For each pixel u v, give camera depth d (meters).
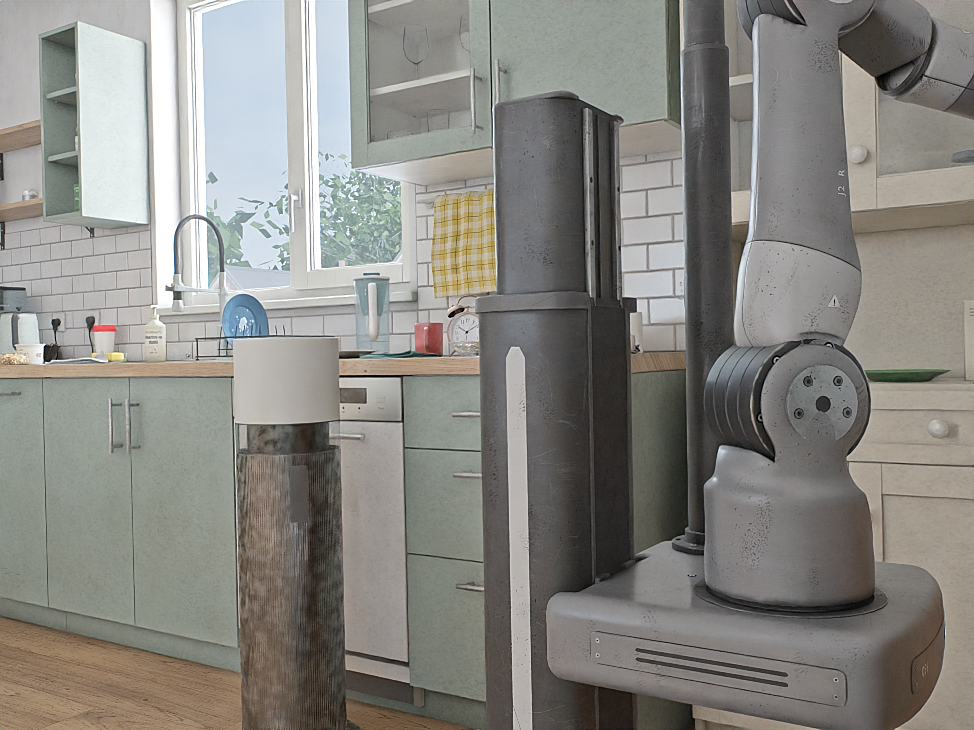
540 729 0.866
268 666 2.044
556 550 0.858
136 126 3.628
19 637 3.087
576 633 0.816
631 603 0.801
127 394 2.835
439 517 2.219
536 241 0.875
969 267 2.113
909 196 1.832
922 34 0.803
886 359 2.211
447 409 2.201
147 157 3.670
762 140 0.808
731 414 0.800
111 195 3.529
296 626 2.044
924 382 1.913
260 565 2.046
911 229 2.176
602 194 0.911
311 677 2.058
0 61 4.216
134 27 3.711
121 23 3.754
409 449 2.263
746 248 0.822
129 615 2.851
